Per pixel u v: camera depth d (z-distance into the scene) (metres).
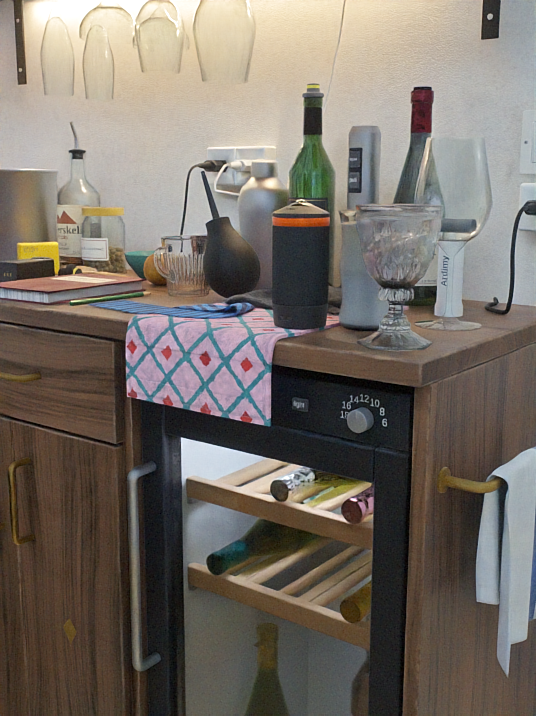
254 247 1.378
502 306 1.243
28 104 1.872
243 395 0.991
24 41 1.841
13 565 1.345
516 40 1.227
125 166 1.727
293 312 1.009
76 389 1.188
